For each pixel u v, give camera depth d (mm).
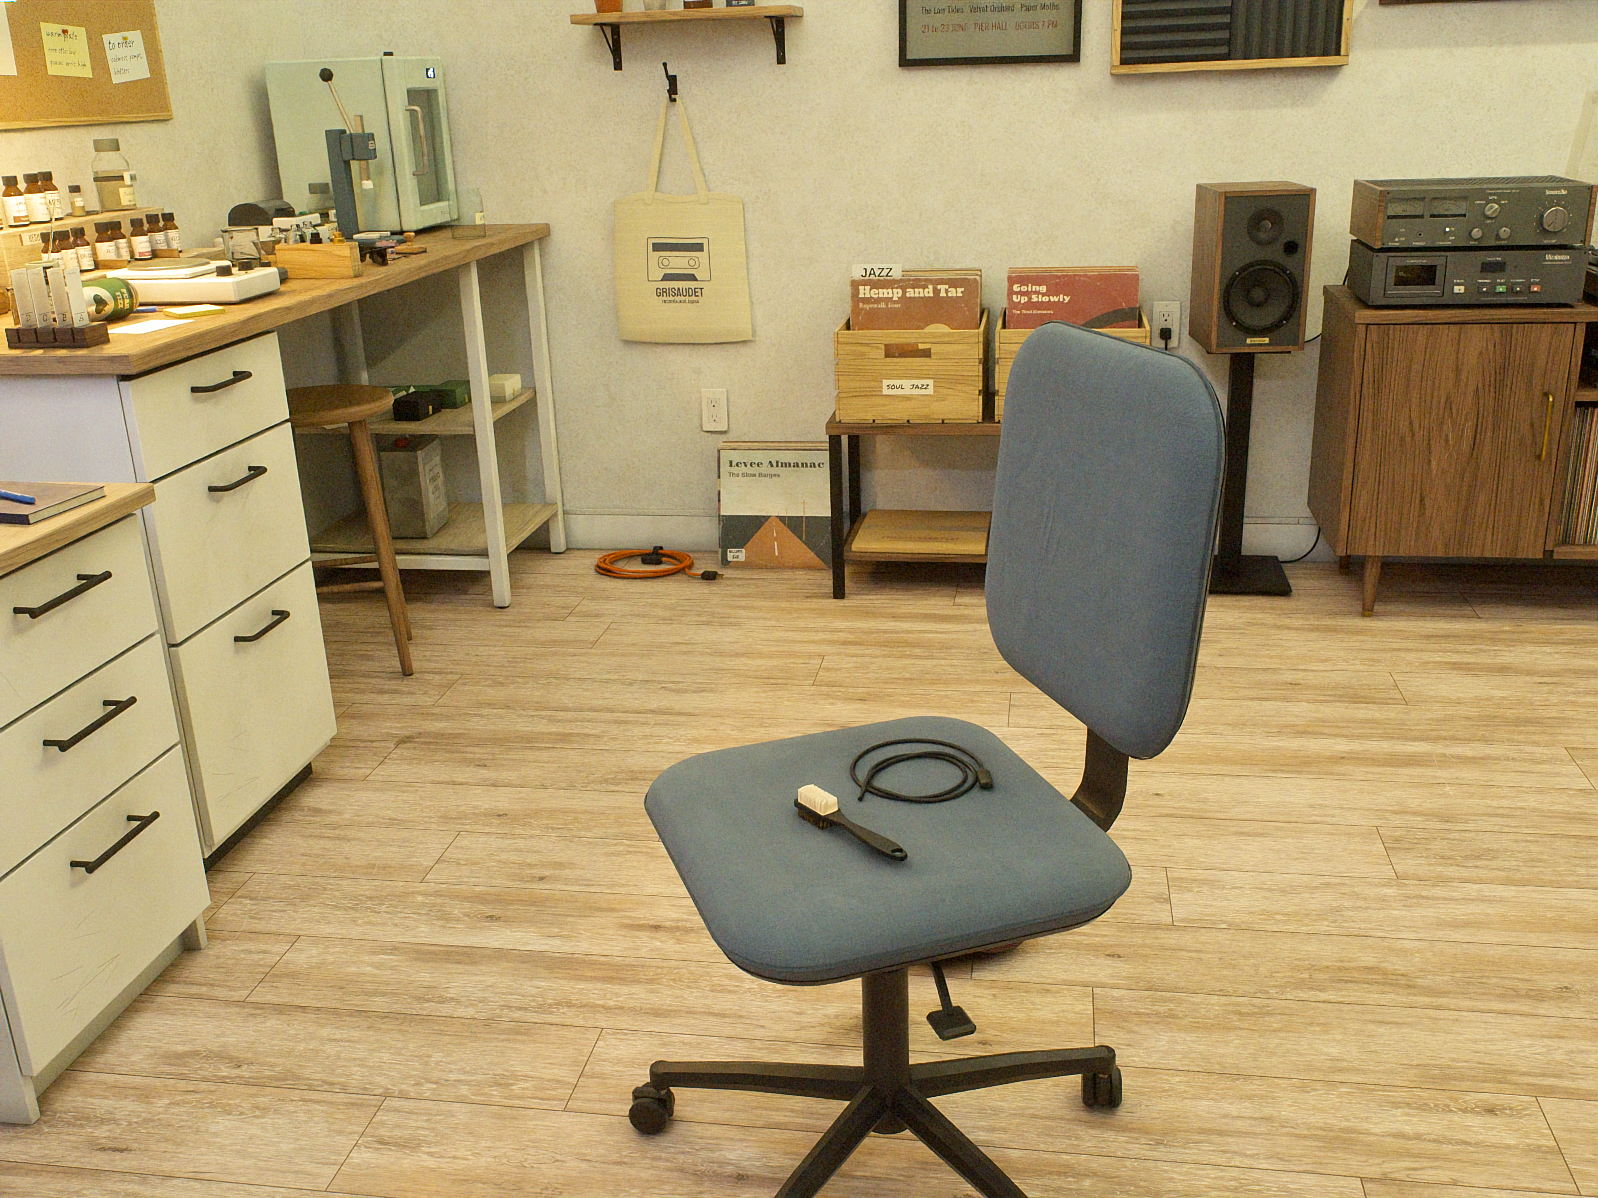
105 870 2030
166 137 3297
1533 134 3478
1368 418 3290
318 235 2917
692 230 3838
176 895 2198
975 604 3666
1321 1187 1739
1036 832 1556
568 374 4064
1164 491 1424
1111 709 1531
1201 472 1388
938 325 3623
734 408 4019
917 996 2125
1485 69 3449
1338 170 3573
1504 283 3166
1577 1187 1725
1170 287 3727
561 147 3860
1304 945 2212
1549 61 3422
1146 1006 2083
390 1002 2156
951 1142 1658
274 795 2746
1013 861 1500
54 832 1924
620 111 3804
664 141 3812
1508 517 3312
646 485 4135
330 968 2245
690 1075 1826
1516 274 3156
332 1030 2096
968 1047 2010
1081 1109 1883
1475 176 3528
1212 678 3177
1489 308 3198
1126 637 1498
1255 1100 1888
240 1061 2037
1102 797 1709
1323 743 2858
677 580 3921
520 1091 1955
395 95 3555
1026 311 3616
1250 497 3871
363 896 2442
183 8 3350
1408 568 3808
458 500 4245
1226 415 3690
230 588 2474
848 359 3531
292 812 2735
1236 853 2475
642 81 3770
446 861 2542
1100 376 1528
